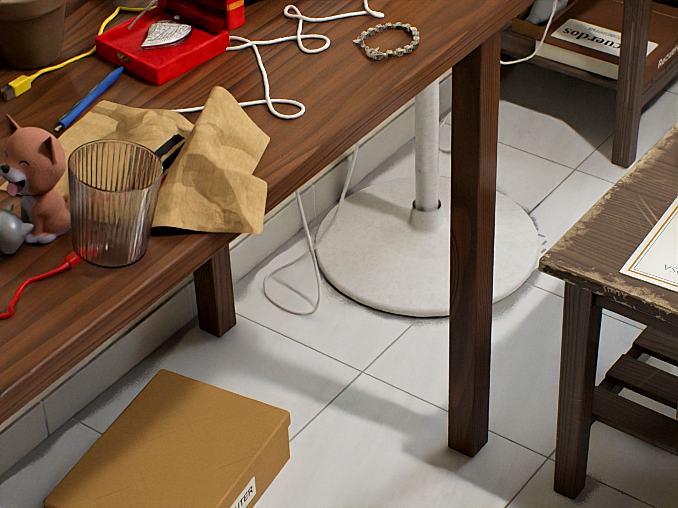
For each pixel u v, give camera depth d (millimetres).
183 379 2310
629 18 2680
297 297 2596
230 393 2283
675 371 2423
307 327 2534
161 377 2315
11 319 1396
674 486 2233
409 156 2911
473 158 1974
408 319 2542
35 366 1346
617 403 2168
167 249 1470
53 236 1481
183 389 2293
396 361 2462
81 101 1664
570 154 2898
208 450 2192
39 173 1431
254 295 2603
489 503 2218
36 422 2316
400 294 2559
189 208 1488
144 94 1688
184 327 2545
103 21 1818
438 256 2610
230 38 1773
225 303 2497
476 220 2028
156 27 1746
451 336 2175
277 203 1567
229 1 1726
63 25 1734
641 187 2089
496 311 2550
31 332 1381
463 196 2020
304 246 2705
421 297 2552
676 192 2077
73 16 1829
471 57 1890
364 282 2587
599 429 2328
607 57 2828
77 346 1380
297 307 2575
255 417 2242
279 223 2676
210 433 2219
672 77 2903
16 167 1433
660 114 2995
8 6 1658
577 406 2111
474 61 1890
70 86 1706
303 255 2630
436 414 2365
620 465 2269
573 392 2101
